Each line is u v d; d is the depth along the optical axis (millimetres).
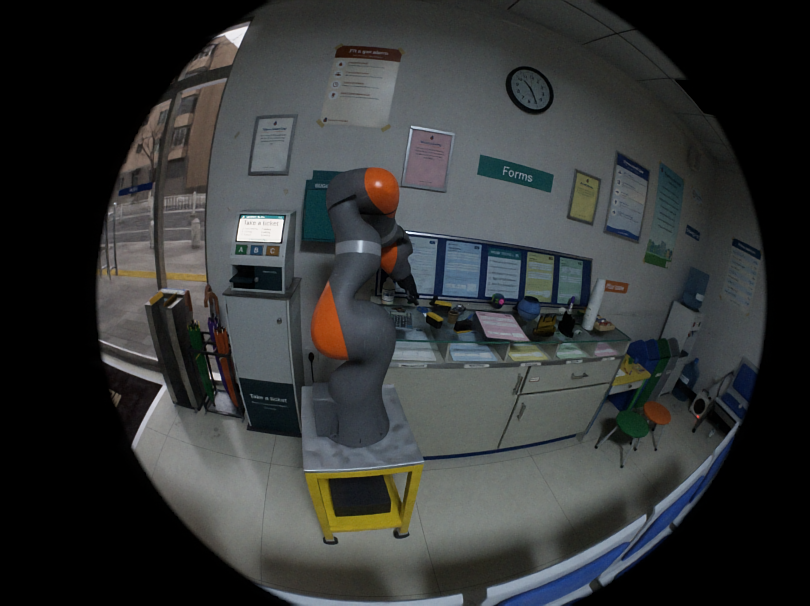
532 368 1430
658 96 1482
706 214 2112
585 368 1534
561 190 1708
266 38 983
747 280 1638
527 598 353
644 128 1636
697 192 1975
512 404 1498
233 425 1484
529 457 1704
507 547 1060
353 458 812
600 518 1167
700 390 2197
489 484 1482
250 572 620
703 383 2174
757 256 1454
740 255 1735
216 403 1580
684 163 1824
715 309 2138
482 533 1152
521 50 1311
